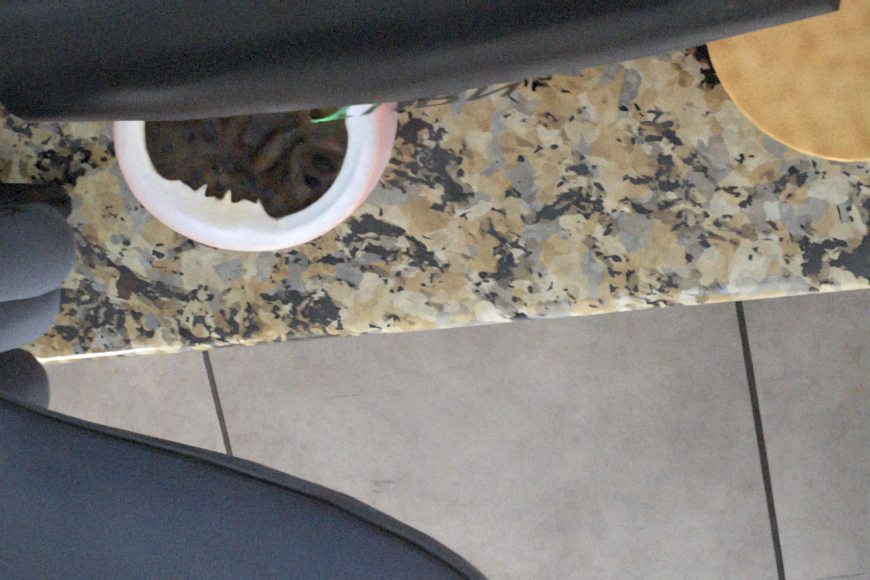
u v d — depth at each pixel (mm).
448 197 450
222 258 471
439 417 1510
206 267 473
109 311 484
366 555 186
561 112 436
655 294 444
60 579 192
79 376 1589
